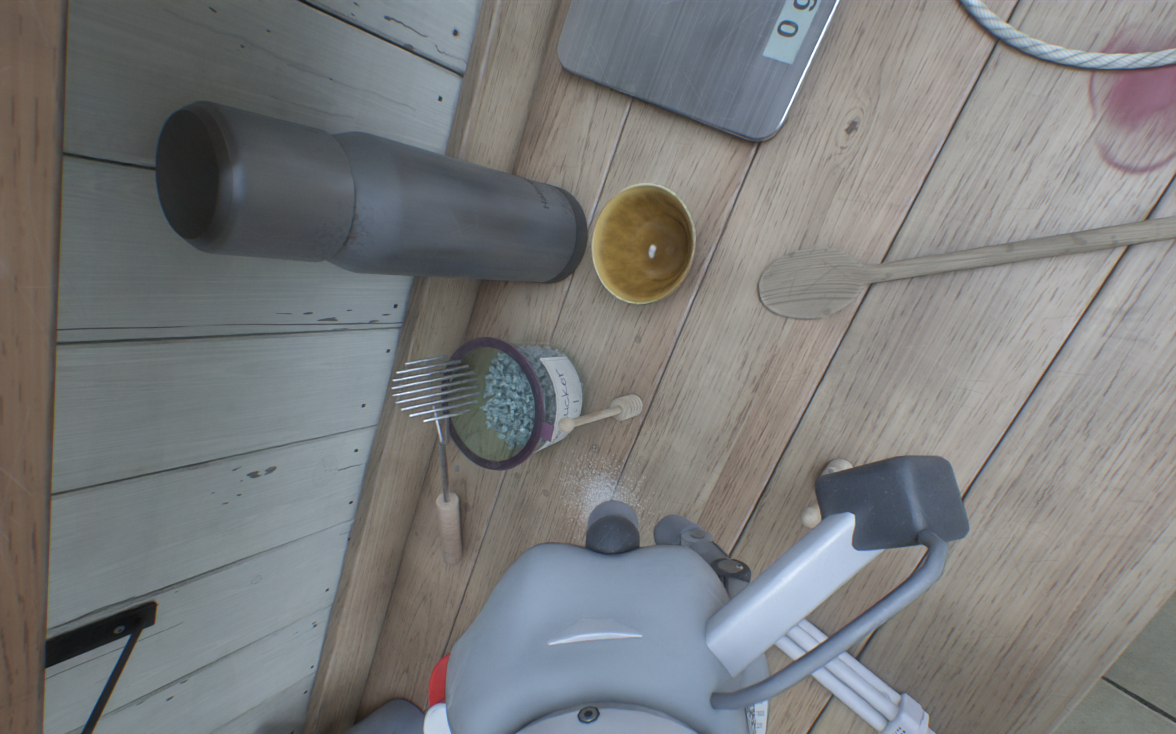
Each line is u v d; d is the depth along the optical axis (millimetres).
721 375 474
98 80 307
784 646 448
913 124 386
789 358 445
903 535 113
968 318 384
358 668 742
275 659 640
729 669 127
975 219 375
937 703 422
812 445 444
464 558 653
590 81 502
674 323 490
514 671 121
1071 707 381
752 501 474
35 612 213
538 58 514
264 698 656
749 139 424
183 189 286
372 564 663
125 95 319
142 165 341
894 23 384
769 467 463
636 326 508
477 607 652
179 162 285
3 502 189
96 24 297
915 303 398
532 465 586
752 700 111
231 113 278
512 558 616
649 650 121
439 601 683
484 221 405
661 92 452
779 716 485
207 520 487
